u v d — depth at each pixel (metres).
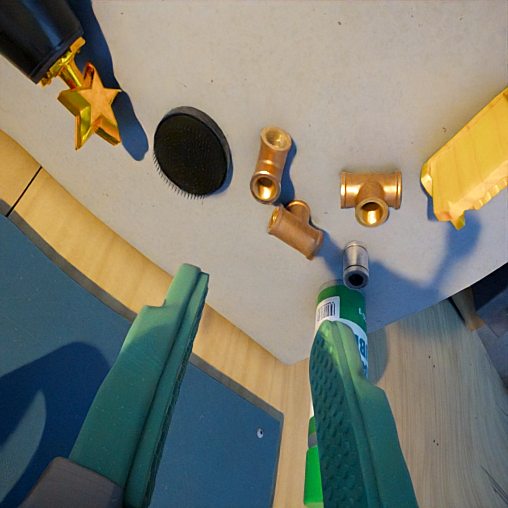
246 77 0.276
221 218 0.384
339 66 0.256
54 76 0.241
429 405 0.981
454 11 0.206
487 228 0.318
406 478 0.067
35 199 0.382
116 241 0.453
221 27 0.254
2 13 0.201
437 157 0.278
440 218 0.227
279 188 0.288
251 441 0.474
